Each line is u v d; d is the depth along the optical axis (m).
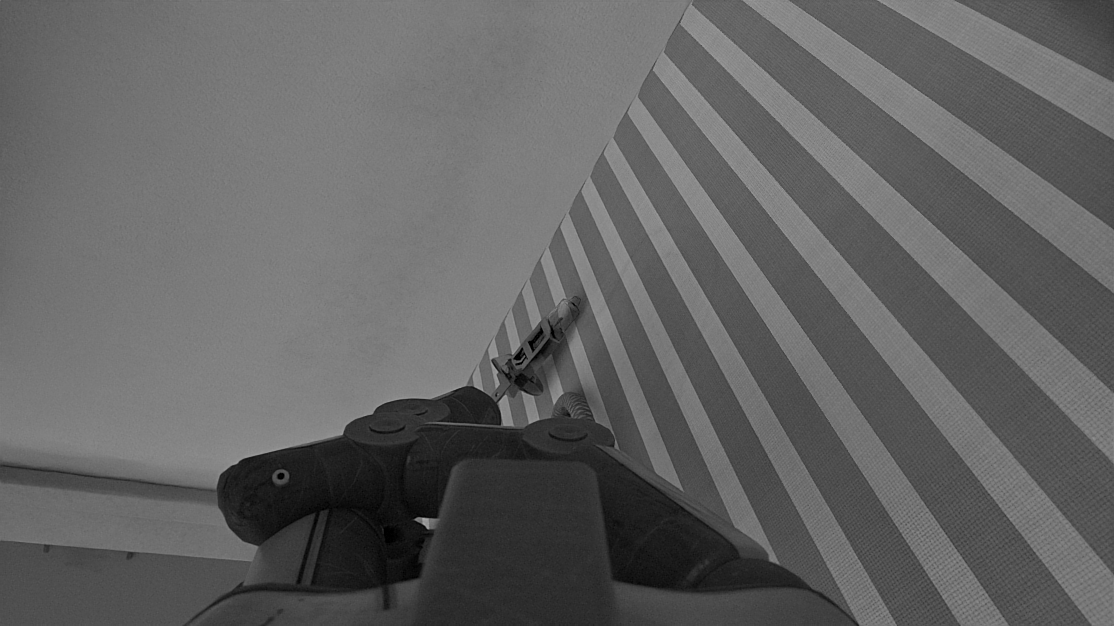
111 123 0.345
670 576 0.092
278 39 0.336
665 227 0.223
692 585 0.090
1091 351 0.110
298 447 0.123
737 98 0.206
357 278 0.436
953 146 0.140
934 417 0.130
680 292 0.208
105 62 0.326
